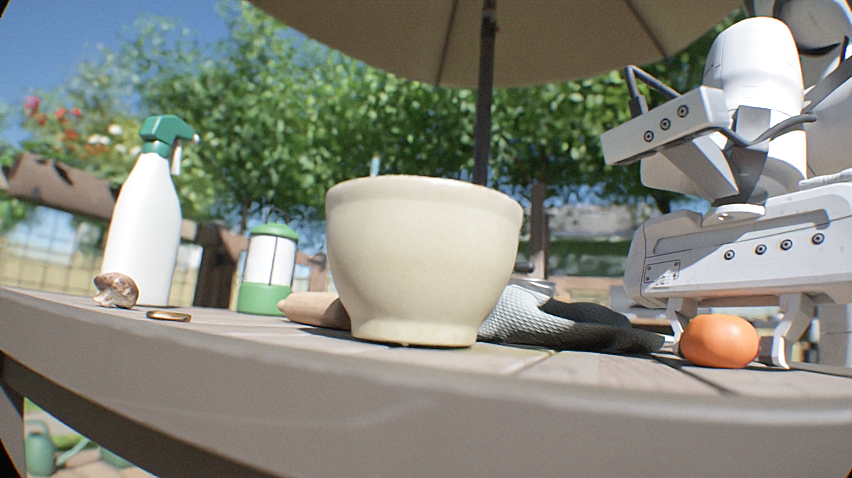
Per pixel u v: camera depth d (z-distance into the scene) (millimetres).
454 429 137
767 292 257
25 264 9142
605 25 1773
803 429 99
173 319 307
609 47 1845
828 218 233
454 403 139
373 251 265
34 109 1351
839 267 215
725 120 243
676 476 109
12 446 383
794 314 237
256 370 173
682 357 308
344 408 154
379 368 156
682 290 316
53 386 330
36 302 271
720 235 308
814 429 98
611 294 2583
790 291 243
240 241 2517
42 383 340
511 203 292
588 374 198
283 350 187
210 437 175
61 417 316
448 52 2131
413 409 144
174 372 192
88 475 1371
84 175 1513
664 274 338
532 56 1932
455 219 264
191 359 189
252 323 419
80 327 233
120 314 303
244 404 171
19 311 275
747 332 252
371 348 259
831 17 363
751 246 277
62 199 1440
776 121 290
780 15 416
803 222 250
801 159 284
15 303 281
